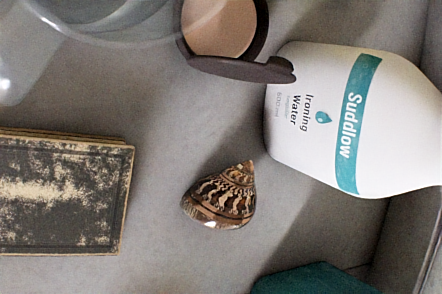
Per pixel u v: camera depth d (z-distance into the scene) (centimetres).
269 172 33.8
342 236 41.8
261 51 30.2
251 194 29.0
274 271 37.7
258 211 34.4
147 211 28.9
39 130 23.2
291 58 28.9
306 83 27.2
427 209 40.4
